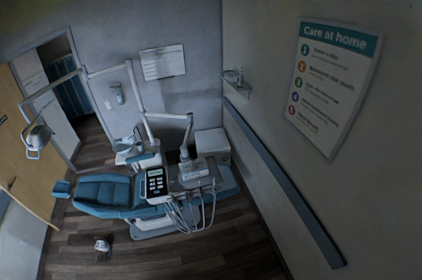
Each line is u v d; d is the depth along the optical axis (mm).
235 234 1593
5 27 702
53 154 1752
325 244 690
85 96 3494
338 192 635
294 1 617
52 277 937
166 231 1609
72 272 1070
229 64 1722
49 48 2683
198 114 2295
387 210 369
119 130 2058
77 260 1200
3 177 812
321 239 726
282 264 1260
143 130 2182
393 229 329
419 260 186
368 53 373
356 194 528
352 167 548
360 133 492
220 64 1928
